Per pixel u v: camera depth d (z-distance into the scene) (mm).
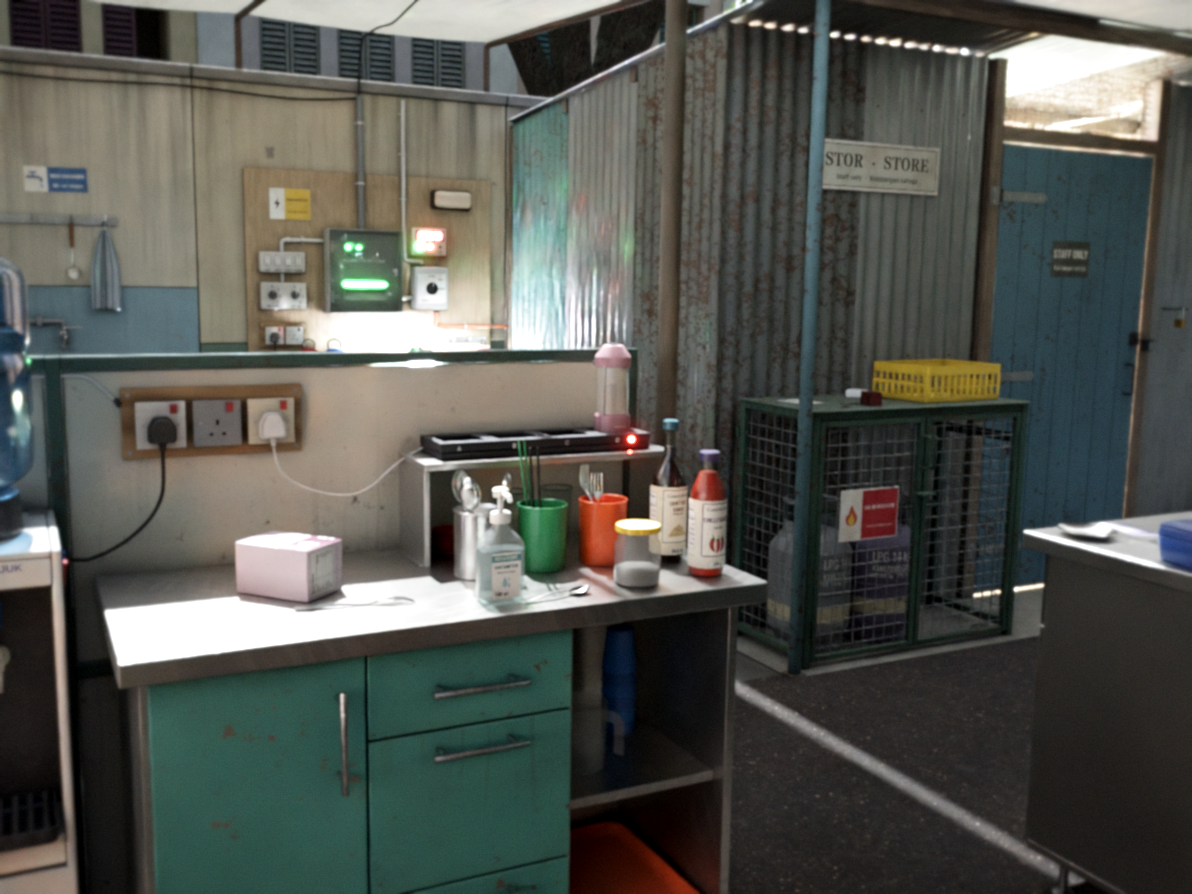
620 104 5038
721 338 4426
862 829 2977
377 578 2107
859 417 4134
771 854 2839
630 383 2541
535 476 2475
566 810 2037
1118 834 2461
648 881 2372
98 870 2175
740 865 2783
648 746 2352
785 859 2816
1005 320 5039
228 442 2134
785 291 4517
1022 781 3281
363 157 5782
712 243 4410
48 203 5218
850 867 2783
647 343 4928
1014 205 4969
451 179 6036
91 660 2119
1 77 5067
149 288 5461
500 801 1975
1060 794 2596
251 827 1782
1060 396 5259
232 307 5644
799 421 3989
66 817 1810
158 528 2139
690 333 4593
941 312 4899
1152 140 5298
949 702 3890
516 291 6173
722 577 2157
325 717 1811
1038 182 5014
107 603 1920
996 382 4573
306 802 1817
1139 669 2394
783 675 4127
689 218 4578
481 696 1930
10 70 5079
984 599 5157
